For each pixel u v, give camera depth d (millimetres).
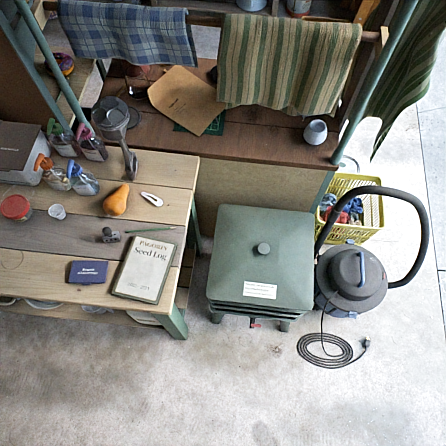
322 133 1269
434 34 961
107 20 950
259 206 1628
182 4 2662
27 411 1711
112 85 1432
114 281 1083
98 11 942
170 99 1402
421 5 936
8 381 1763
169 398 1744
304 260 1423
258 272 1386
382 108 1347
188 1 2677
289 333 1879
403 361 1834
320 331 1886
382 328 1900
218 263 1412
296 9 2843
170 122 1363
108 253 1119
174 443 1668
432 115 2506
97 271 1081
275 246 1429
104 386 1761
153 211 1183
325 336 1870
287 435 1689
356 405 1747
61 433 1676
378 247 2089
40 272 1091
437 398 1766
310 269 1416
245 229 1460
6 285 1073
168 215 1178
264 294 1363
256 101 1153
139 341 1849
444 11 931
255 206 1633
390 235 2122
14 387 1752
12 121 1273
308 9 2876
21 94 1143
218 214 1512
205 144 1324
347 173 1943
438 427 1715
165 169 1252
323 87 1056
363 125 2459
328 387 1777
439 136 2431
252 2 2492
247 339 1862
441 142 2411
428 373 1813
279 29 919
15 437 1668
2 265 1097
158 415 1714
